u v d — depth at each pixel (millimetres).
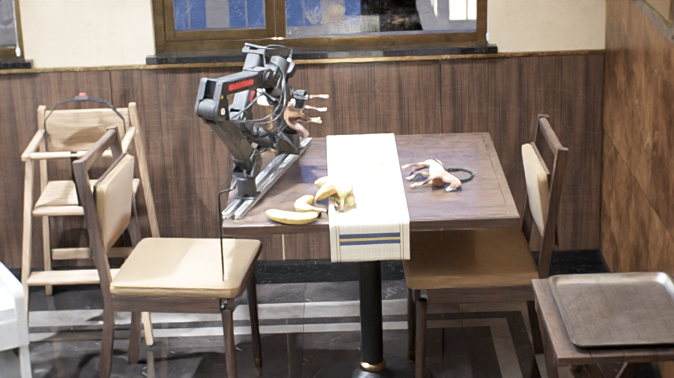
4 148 5811
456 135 5271
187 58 5674
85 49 5706
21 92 5741
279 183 4817
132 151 5819
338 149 5150
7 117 5772
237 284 4753
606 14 5661
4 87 5735
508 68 5729
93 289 5995
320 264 5971
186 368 5267
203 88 4420
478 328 5516
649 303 3830
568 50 5712
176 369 5262
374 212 4517
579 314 3778
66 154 5313
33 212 5402
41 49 5704
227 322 4778
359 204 4592
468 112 5782
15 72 5714
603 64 5728
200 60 5677
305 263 5969
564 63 5725
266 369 5238
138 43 5700
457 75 5736
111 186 4783
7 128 5786
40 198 5540
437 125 5797
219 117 4397
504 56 5711
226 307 4791
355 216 4485
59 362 5349
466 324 5554
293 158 5017
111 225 4839
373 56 5678
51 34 5686
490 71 5732
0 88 5736
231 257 4958
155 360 5339
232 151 4557
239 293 4755
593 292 3911
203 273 4826
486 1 5717
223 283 4751
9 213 5894
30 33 5684
